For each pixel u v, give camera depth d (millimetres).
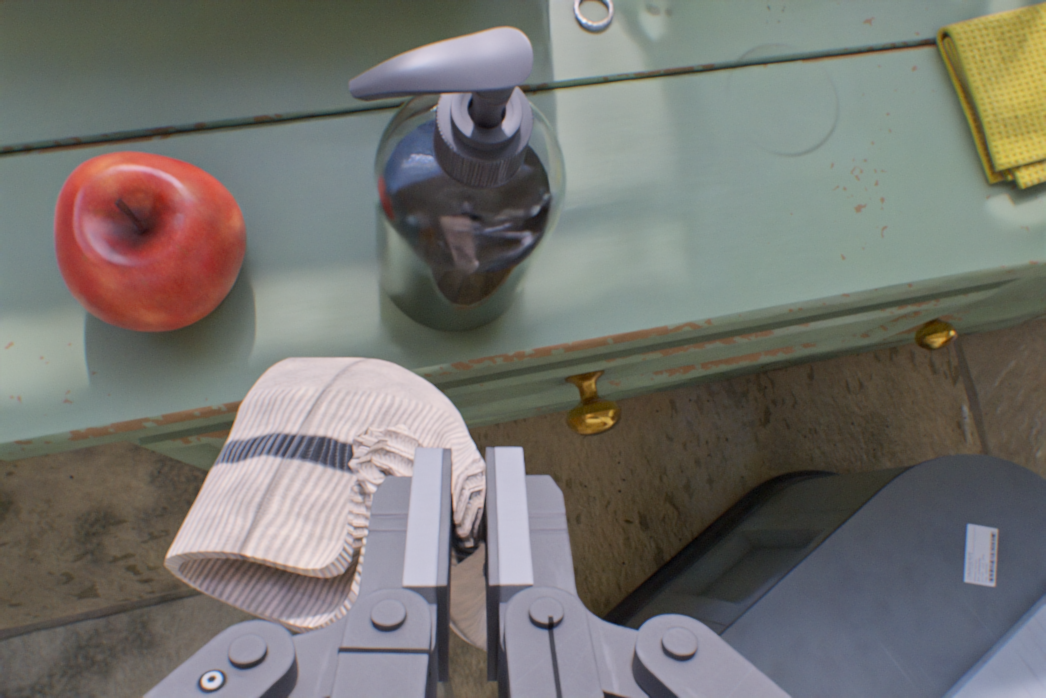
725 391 1035
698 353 550
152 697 109
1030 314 885
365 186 406
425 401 186
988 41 463
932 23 474
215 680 111
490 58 231
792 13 460
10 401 365
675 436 1015
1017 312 875
